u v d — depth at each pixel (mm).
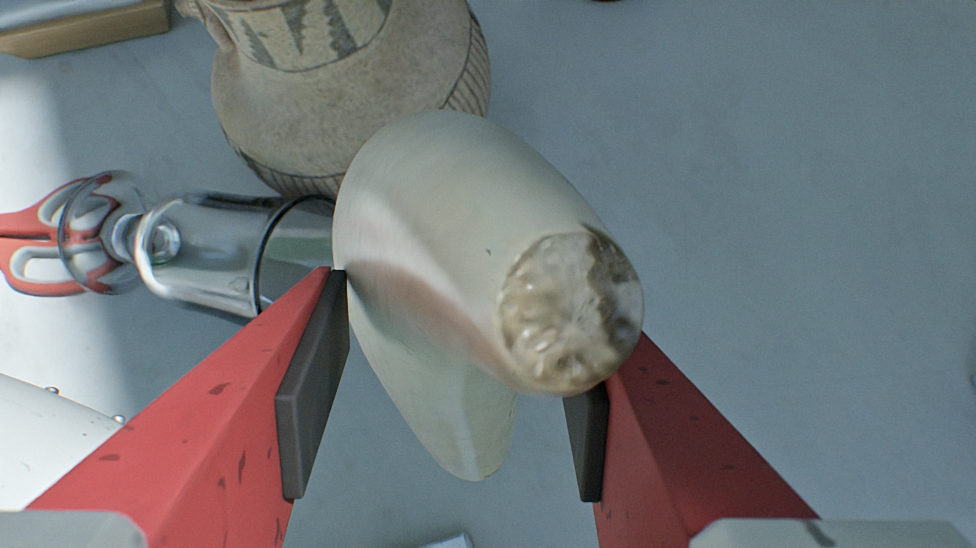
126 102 533
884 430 410
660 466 57
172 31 551
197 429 60
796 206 458
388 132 90
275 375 76
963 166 457
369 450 433
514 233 57
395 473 427
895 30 493
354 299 108
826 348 428
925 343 423
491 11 529
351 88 380
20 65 554
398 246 72
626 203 470
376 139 94
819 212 456
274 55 363
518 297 56
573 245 57
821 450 409
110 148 521
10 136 533
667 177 473
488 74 423
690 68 498
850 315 433
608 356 58
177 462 55
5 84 550
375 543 415
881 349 425
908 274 438
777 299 440
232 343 77
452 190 65
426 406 148
